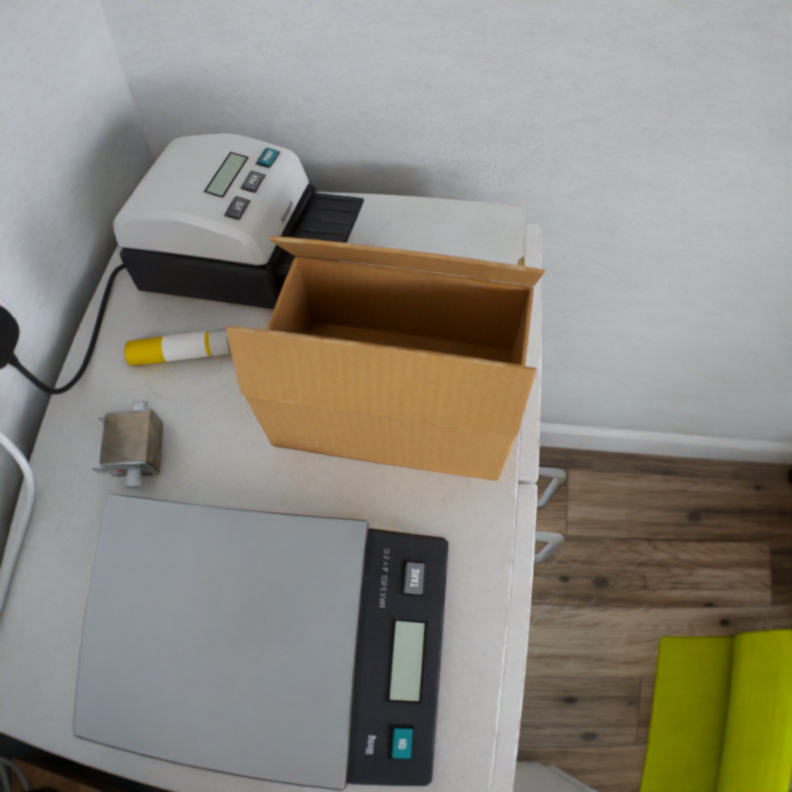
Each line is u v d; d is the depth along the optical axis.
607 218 0.722
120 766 0.363
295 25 0.500
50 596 0.425
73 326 0.569
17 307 0.467
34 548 0.443
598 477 1.333
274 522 0.429
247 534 0.424
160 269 0.520
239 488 0.478
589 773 1.026
